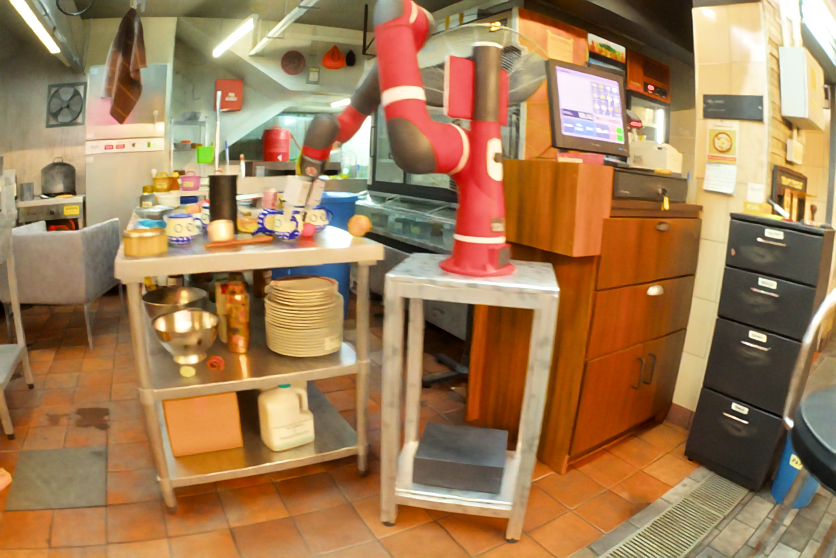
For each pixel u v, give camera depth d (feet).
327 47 15.930
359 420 5.289
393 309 4.145
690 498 4.760
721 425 5.073
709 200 5.941
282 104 18.203
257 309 6.804
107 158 11.100
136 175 11.615
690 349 6.350
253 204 7.954
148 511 4.301
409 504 4.484
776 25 4.841
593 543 4.247
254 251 4.290
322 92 16.336
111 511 4.140
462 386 8.087
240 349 5.153
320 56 15.884
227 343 5.441
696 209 5.894
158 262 3.840
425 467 4.565
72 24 9.429
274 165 19.219
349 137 4.851
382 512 4.565
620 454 5.897
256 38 14.646
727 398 5.018
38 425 5.377
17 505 3.707
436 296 4.026
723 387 5.077
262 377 4.634
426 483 4.600
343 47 16.213
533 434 4.069
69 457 4.872
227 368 4.762
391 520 4.564
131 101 7.300
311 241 4.930
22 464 4.432
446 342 10.155
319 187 4.786
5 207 5.424
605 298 5.103
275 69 15.222
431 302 10.219
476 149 4.147
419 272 4.205
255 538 4.218
